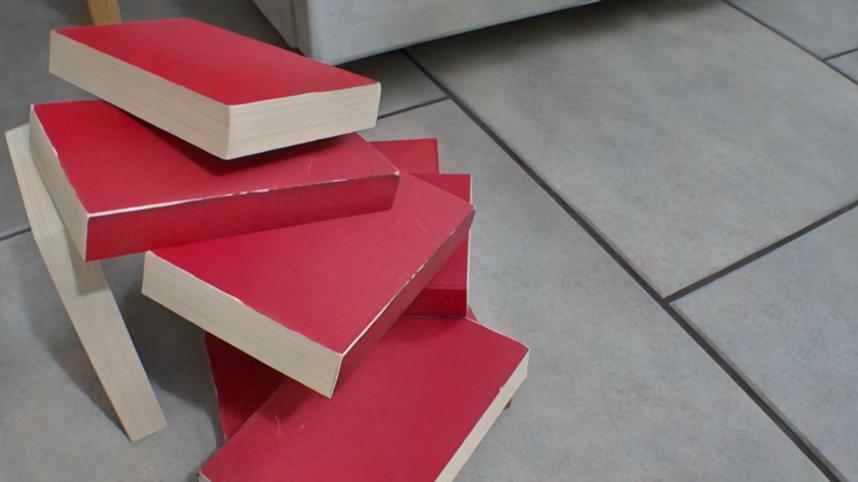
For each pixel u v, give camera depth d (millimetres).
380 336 386
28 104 758
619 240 621
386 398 440
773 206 659
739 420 493
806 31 923
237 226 380
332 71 438
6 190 652
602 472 464
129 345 420
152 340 531
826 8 983
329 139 444
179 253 358
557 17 911
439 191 485
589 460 471
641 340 544
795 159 713
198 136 365
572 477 462
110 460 456
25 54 839
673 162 702
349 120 421
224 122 351
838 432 483
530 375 520
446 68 813
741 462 469
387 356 462
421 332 477
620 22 909
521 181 675
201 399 496
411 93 776
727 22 926
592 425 490
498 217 639
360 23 694
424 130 728
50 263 360
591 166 693
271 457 408
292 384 445
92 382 501
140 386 443
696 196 666
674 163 700
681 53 858
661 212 648
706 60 849
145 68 382
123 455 460
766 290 582
